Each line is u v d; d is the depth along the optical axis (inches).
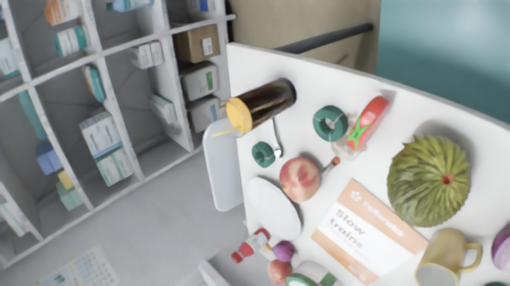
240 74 24.21
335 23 44.36
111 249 47.04
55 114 51.69
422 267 15.30
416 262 18.58
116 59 58.53
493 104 18.11
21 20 37.83
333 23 44.64
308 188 20.86
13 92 32.11
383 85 14.93
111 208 56.38
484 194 12.47
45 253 44.58
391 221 18.77
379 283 23.10
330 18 44.55
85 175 61.70
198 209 56.00
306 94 19.76
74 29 38.78
